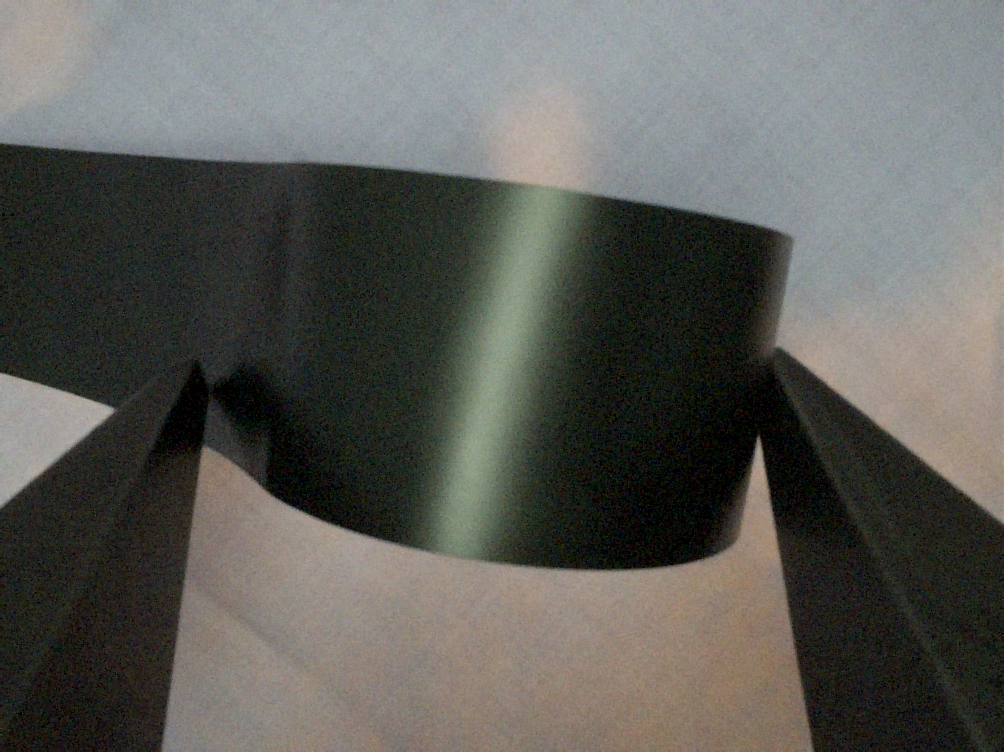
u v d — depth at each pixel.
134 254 0.115
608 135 0.137
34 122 0.134
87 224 0.121
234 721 0.149
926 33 0.137
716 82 0.137
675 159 0.138
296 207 0.088
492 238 0.077
